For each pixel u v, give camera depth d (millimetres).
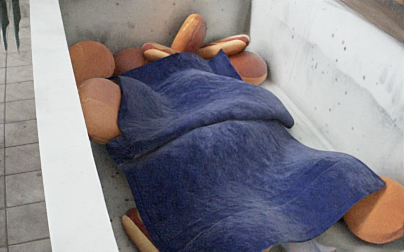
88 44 711
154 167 478
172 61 748
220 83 685
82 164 249
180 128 516
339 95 648
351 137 633
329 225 484
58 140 264
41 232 1188
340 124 655
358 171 533
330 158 543
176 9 827
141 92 632
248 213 460
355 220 513
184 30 776
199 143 506
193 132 519
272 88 818
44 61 340
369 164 602
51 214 215
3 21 969
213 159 511
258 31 859
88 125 524
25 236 1166
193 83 691
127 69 729
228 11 880
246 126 569
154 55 732
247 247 411
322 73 681
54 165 245
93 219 217
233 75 785
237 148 542
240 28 920
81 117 286
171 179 478
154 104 642
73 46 708
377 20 528
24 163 1406
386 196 521
